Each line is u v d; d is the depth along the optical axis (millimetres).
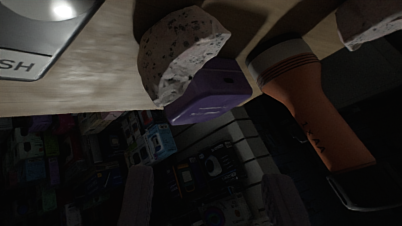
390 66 1874
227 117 1466
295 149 3597
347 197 166
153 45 128
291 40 193
